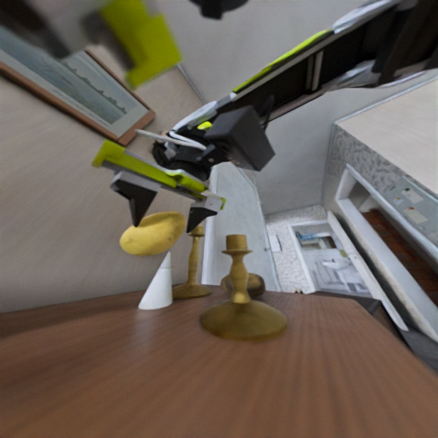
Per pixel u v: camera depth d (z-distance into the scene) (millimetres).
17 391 53
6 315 131
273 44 787
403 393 50
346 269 3166
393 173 839
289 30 739
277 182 2153
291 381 56
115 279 225
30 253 165
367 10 121
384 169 895
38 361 69
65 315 129
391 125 936
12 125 189
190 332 96
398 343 81
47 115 225
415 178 721
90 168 251
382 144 904
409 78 162
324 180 2110
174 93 677
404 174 770
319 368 63
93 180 248
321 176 2010
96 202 240
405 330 1264
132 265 253
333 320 113
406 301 1276
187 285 217
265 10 680
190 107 796
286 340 85
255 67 879
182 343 83
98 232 228
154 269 285
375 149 912
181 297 185
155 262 292
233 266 143
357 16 126
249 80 169
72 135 245
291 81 184
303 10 681
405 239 1997
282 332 94
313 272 3079
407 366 63
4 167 171
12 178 173
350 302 163
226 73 906
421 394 50
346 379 57
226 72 901
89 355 73
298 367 63
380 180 970
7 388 54
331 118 1196
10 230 159
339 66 176
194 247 263
